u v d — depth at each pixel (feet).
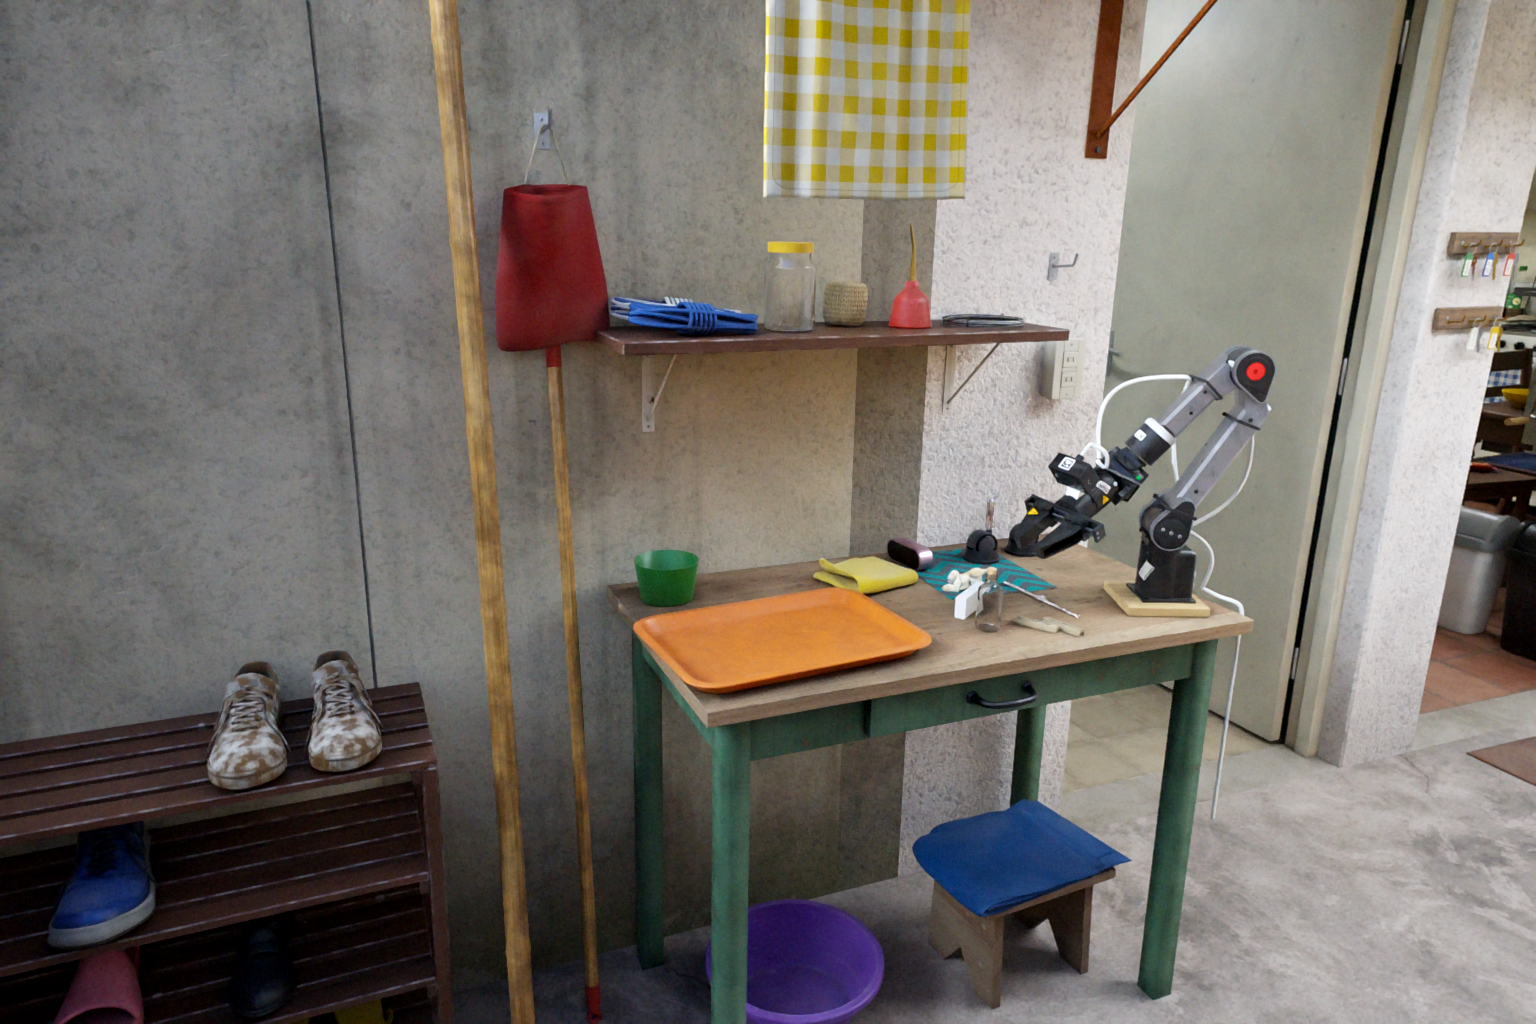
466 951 6.337
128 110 4.643
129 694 5.243
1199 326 9.815
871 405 6.470
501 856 5.323
